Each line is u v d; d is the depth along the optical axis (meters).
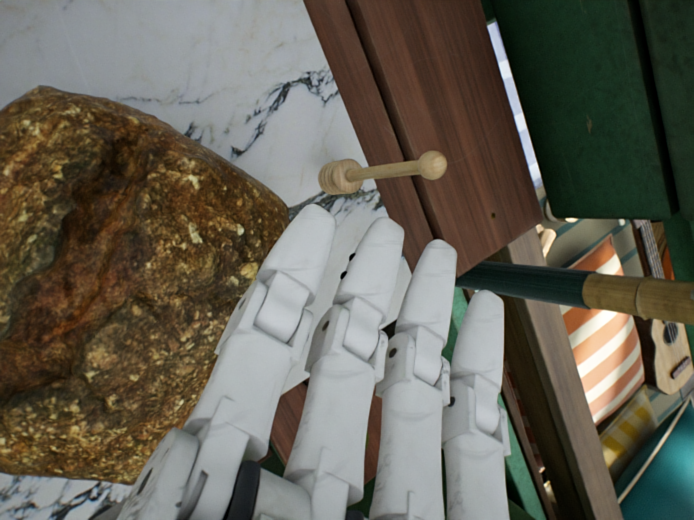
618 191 0.313
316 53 0.275
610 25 0.267
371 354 0.103
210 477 0.064
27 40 0.214
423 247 0.326
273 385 0.081
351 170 0.257
